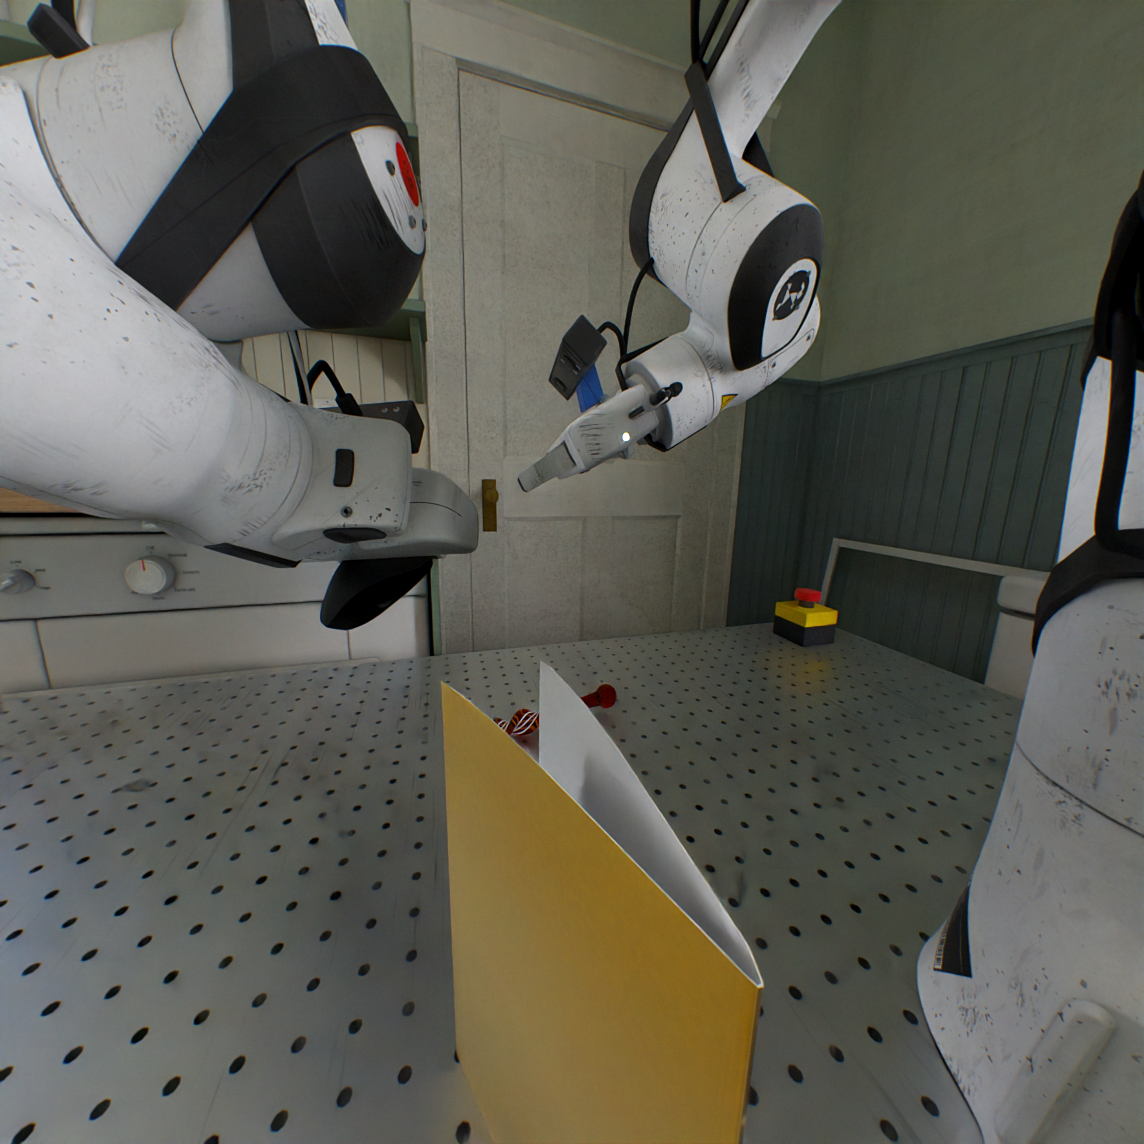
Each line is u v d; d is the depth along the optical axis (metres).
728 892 0.279
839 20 1.482
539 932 0.125
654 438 0.417
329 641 0.713
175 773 0.377
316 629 0.703
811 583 1.808
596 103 1.290
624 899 0.091
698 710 0.497
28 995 0.217
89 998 0.216
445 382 1.298
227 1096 0.184
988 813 0.351
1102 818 0.155
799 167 1.538
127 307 0.146
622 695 0.528
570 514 1.519
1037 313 1.107
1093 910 0.157
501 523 1.450
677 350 0.381
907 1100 0.187
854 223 1.571
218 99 0.143
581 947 0.107
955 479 1.292
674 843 0.095
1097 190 1.000
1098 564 0.154
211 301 0.182
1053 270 1.075
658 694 0.532
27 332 0.121
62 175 0.151
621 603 1.658
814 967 0.237
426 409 1.302
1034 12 1.091
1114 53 0.968
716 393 0.389
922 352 1.369
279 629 0.687
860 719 0.485
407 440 0.258
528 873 0.127
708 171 0.323
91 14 0.153
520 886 0.132
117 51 0.148
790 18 0.292
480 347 1.329
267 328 0.204
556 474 0.376
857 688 0.558
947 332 1.301
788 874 0.293
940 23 1.288
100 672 0.625
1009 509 1.172
